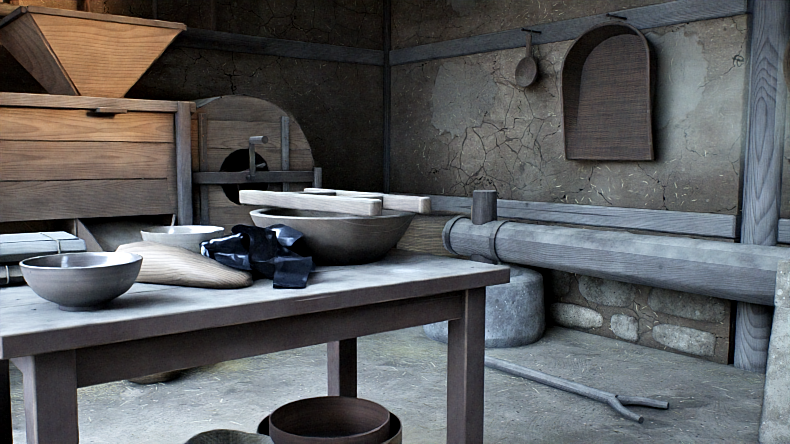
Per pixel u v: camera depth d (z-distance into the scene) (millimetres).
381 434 1472
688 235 3002
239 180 3074
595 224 3351
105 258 1121
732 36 2822
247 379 2694
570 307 3473
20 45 2763
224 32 3706
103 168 2755
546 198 3581
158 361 1057
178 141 2886
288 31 4047
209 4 3755
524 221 3683
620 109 3137
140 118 2824
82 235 2714
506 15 3710
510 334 3125
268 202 1554
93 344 959
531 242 3024
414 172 4346
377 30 4418
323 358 2975
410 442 2110
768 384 2098
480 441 1472
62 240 1267
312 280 1280
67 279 972
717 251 2425
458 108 4022
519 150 3698
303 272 1229
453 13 4008
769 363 2099
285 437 1436
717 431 2204
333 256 1422
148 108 2800
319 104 4209
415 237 3755
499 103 3784
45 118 2617
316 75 4181
